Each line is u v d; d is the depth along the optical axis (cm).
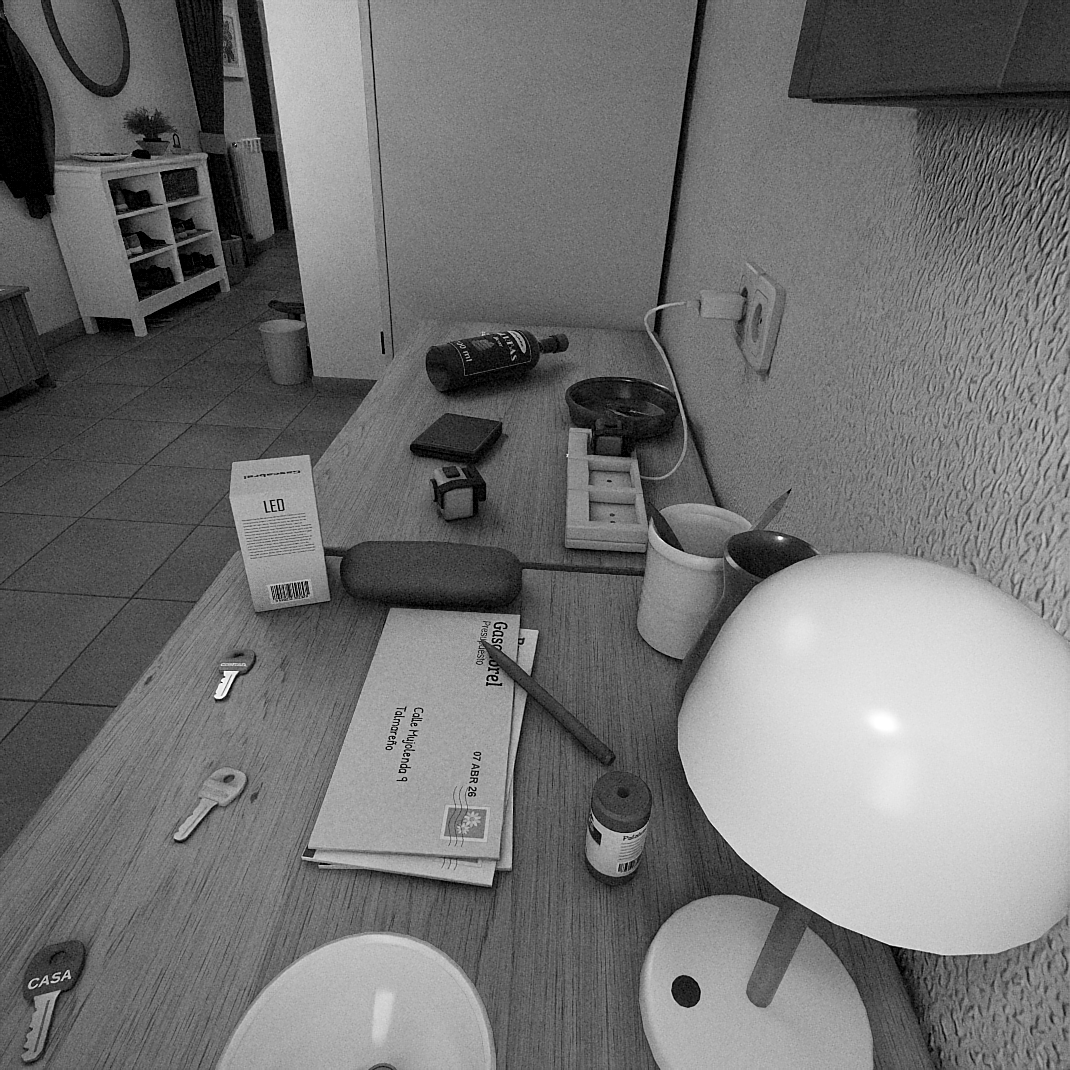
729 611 38.0
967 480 34.7
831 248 54.7
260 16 621.1
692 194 120.2
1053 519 28.6
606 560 70.1
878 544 43.7
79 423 292.3
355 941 30.8
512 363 111.4
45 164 341.6
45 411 301.5
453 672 51.4
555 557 70.2
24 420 292.7
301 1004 30.1
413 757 44.6
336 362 324.1
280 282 523.1
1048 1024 27.1
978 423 34.1
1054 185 29.8
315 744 46.3
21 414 297.8
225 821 41.2
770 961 30.0
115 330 404.6
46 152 345.5
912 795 17.1
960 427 35.6
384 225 141.0
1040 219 30.6
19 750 148.6
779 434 64.6
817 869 18.7
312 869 38.8
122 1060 30.9
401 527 73.9
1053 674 18.1
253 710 48.6
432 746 45.4
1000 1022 29.8
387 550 59.4
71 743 150.7
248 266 566.0
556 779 44.7
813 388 56.7
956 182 37.5
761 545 39.3
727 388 85.9
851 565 21.5
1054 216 29.7
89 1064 30.7
